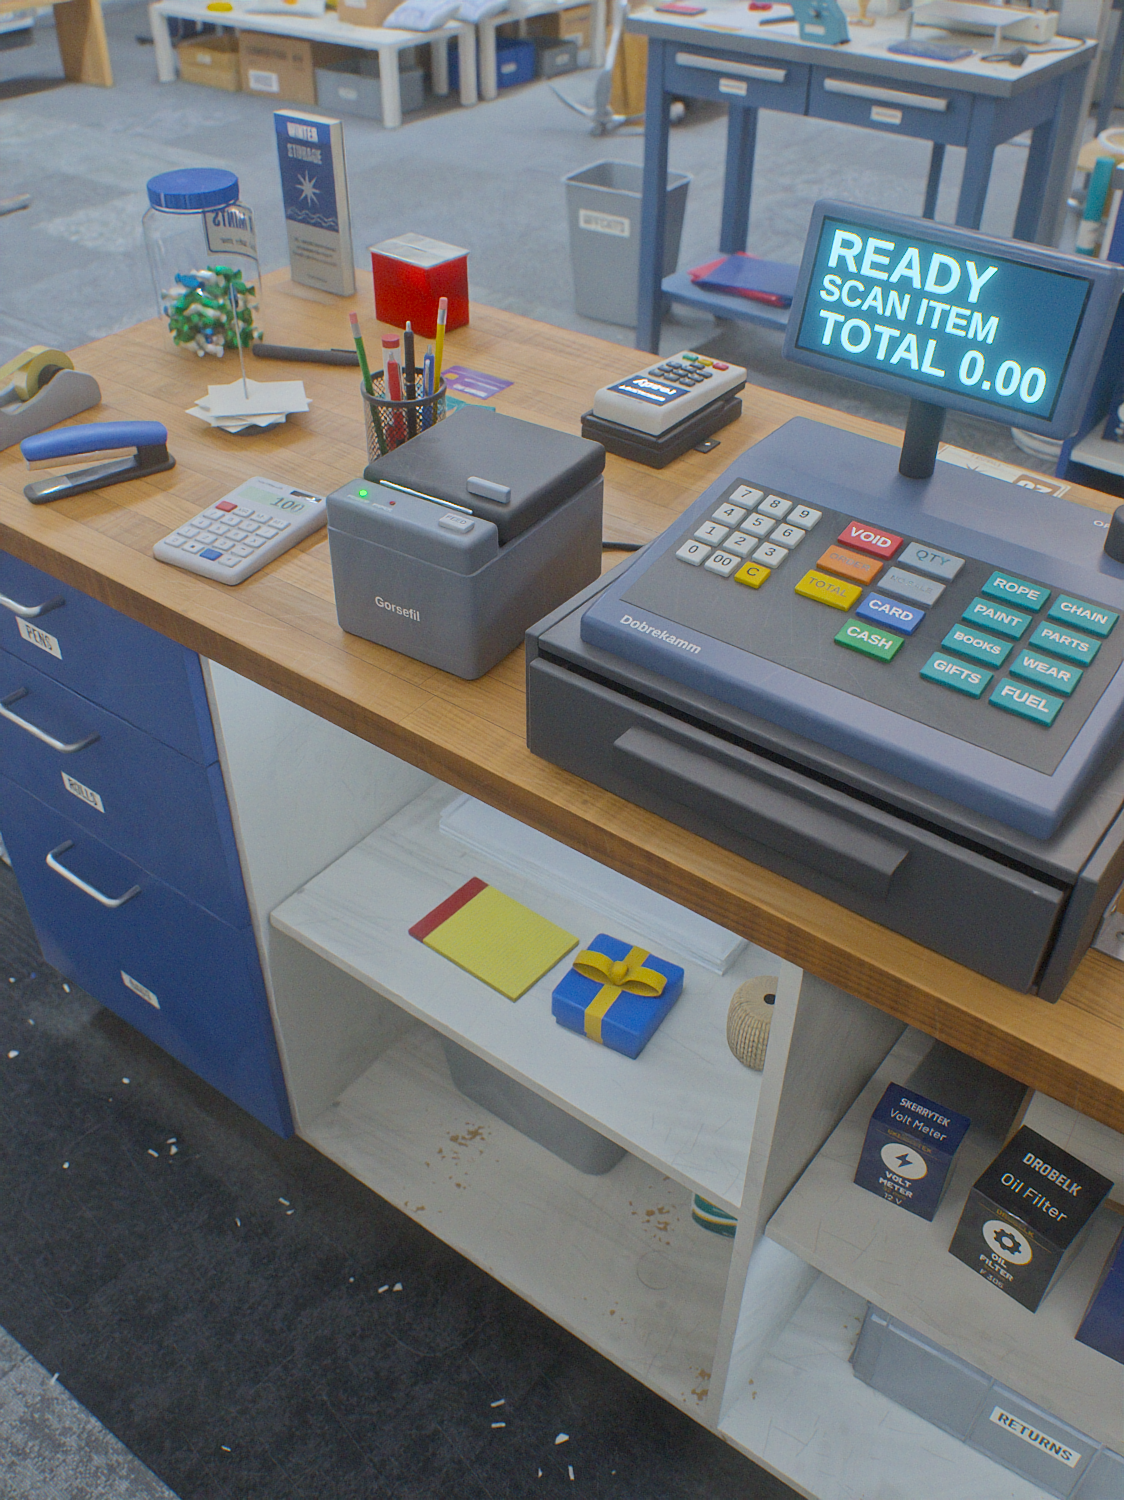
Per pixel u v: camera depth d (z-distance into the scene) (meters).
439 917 1.441
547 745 0.963
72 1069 1.896
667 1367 1.459
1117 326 2.390
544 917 1.453
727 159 3.791
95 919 1.709
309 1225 1.710
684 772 0.856
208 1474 1.466
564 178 3.854
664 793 0.872
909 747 0.808
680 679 0.890
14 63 6.843
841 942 0.854
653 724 0.884
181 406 1.458
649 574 0.937
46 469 1.345
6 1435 1.494
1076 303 0.852
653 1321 1.501
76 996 2.001
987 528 0.933
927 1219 1.168
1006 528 0.934
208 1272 1.657
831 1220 1.171
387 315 1.630
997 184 5.211
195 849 1.415
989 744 0.802
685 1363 1.463
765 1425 1.409
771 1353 1.472
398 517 1.013
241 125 5.812
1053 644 0.845
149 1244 1.686
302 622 1.132
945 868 0.792
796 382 3.716
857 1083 1.267
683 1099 1.270
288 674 1.086
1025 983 0.799
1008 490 0.977
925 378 0.925
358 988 1.673
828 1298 1.523
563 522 1.086
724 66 3.183
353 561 1.057
